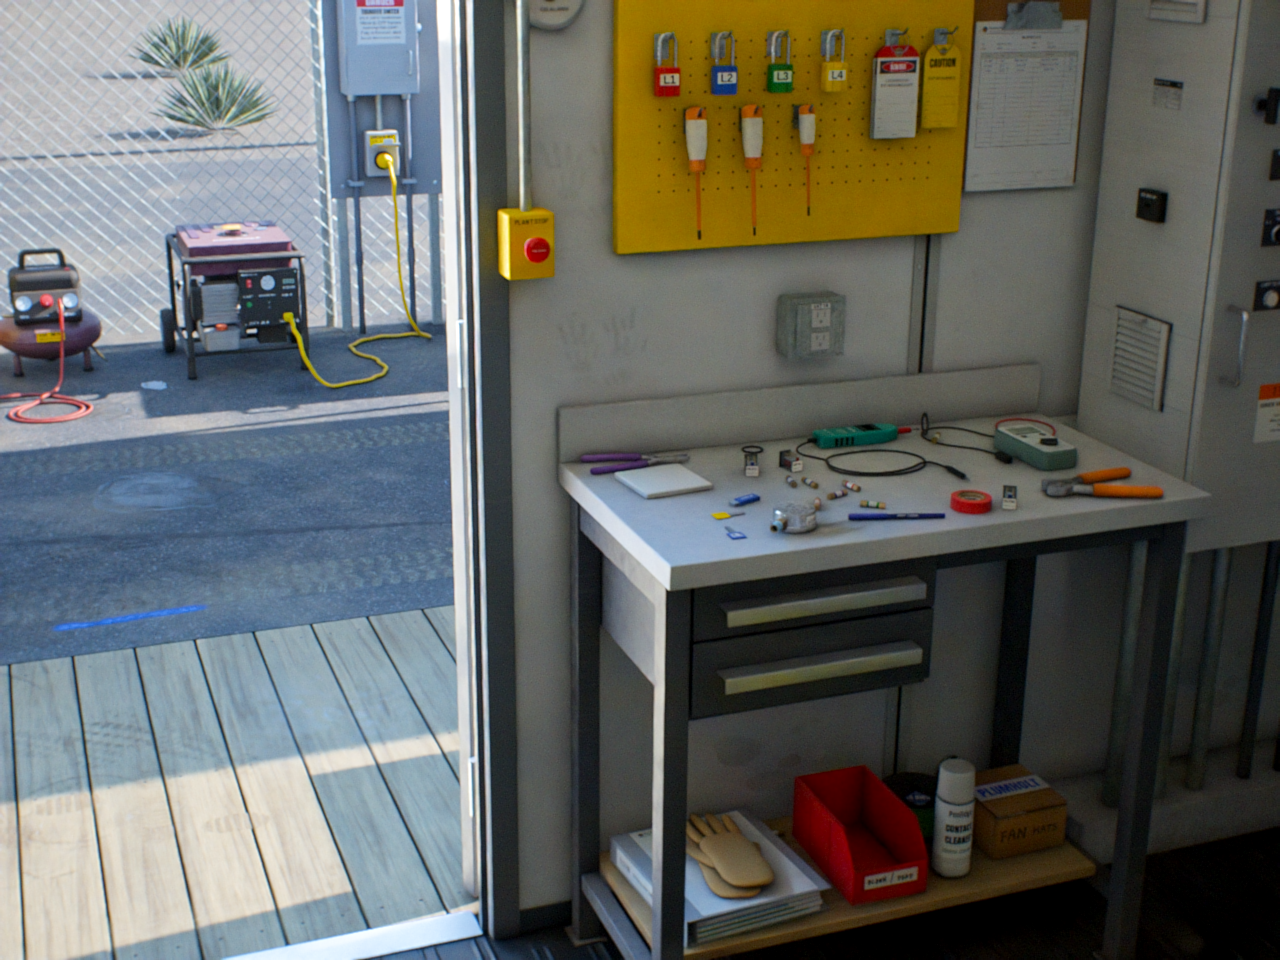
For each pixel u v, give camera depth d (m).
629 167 2.623
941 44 2.747
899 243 2.863
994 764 3.224
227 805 3.429
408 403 6.240
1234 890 3.157
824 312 2.782
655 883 2.546
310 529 4.961
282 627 4.283
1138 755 2.788
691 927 2.717
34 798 3.450
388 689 3.946
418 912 3.068
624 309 2.720
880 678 2.549
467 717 2.982
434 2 6.989
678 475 2.657
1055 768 3.347
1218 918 3.068
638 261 2.704
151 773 3.554
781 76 2.625
